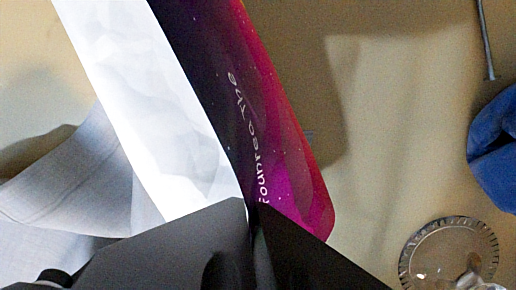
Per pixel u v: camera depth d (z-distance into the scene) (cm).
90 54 17.7
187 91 19.2
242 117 11.3
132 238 7.6
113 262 6.6
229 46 11.7
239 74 11.9
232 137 10.1
